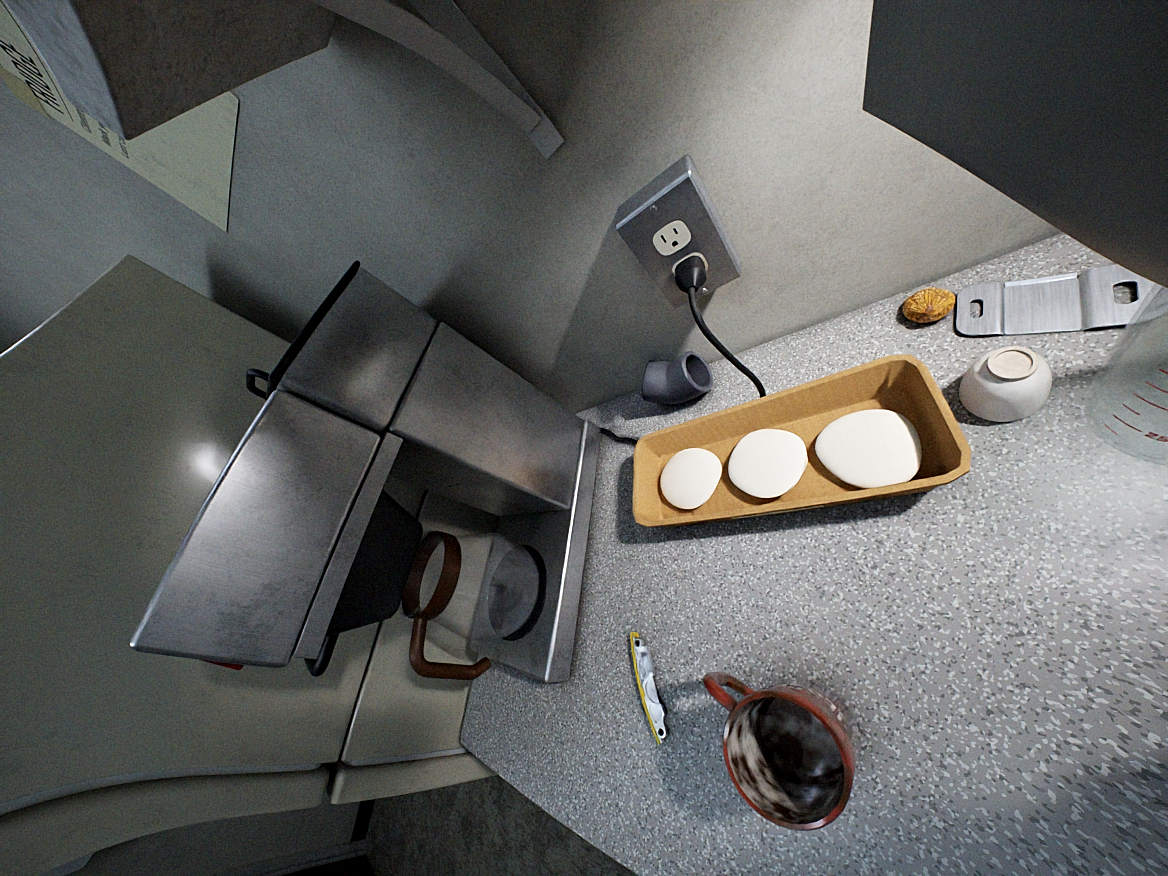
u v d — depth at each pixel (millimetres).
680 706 313
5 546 249
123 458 328
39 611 254
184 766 295
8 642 240
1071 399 205
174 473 362
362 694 455
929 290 303
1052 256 243
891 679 218
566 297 432
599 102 248
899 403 294
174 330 387
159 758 284
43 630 253
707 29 198
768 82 217
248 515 226
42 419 282
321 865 1509
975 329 268
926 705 197
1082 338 211
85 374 314
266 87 252
